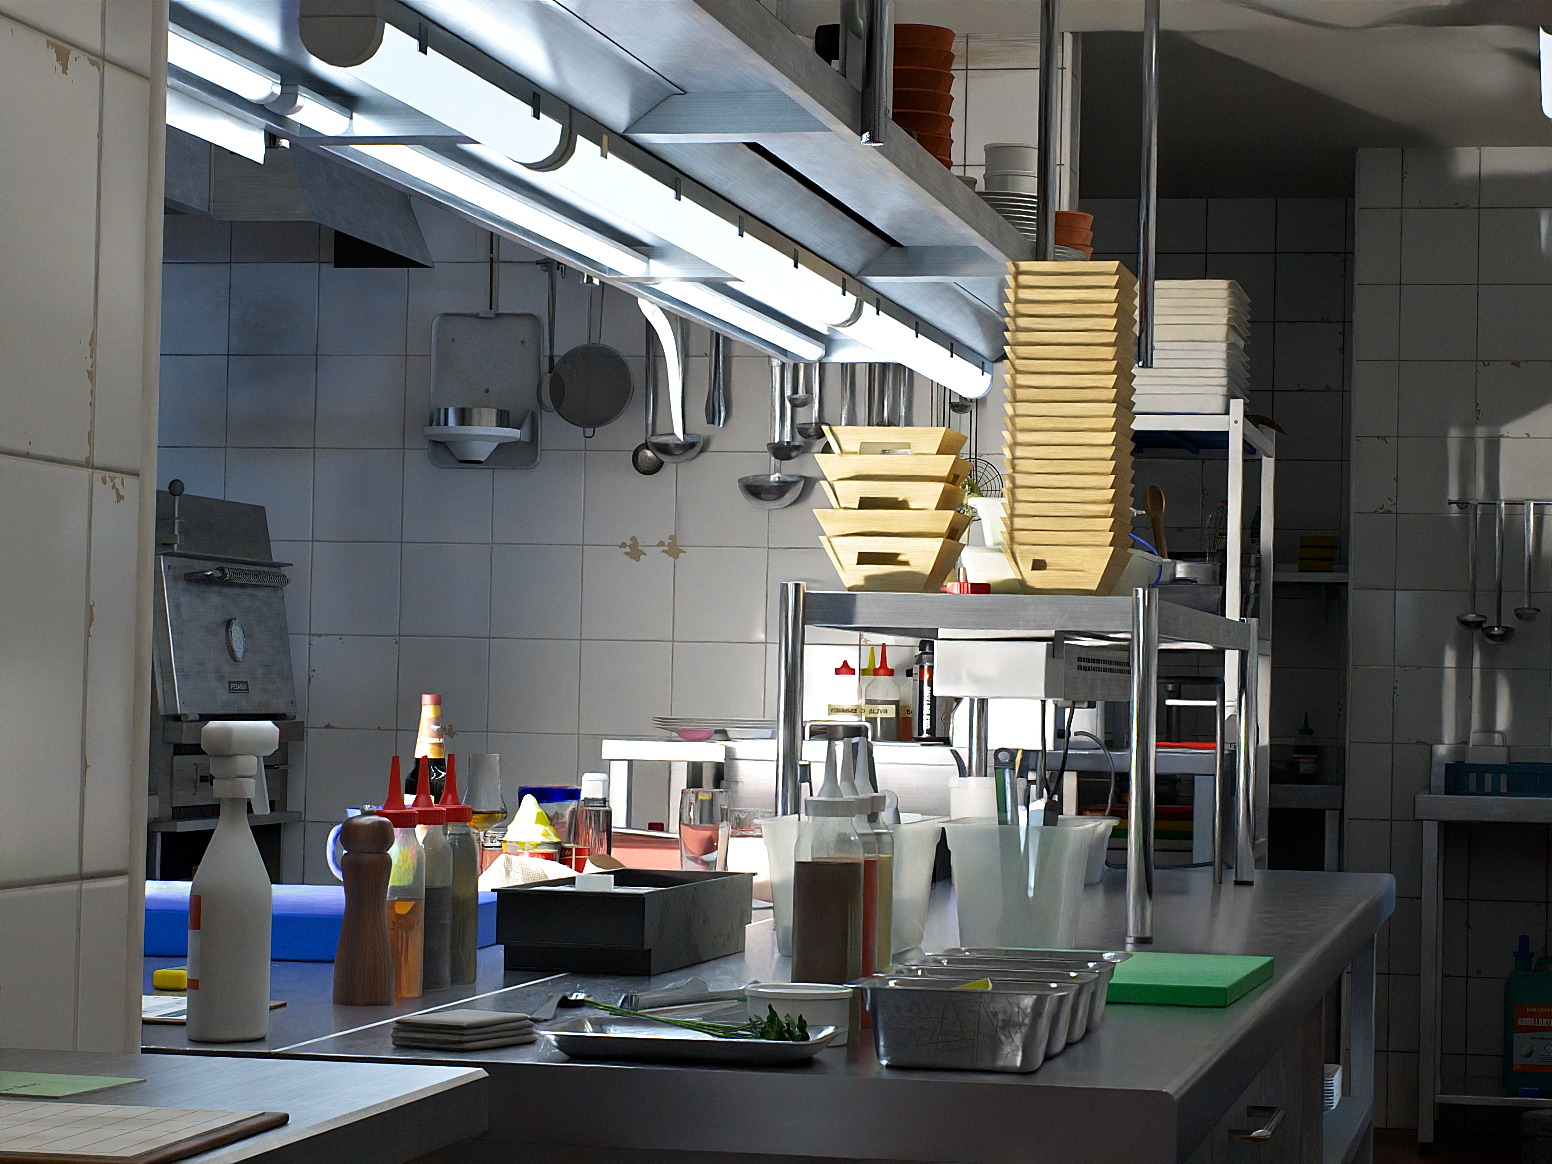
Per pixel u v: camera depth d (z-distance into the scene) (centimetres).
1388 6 760.7
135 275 193.2
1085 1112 283.7
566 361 810.3
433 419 822.1
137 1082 159.5
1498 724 1000.2
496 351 819.9
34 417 180.7
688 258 503.4
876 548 463.9
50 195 182.2
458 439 802.6
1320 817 1107.8
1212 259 1120.1
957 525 470.6
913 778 638.2
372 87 375.0
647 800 810.0
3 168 176.7
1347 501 1109.5
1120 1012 351.5
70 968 186.1
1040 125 496.6
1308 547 1098.3
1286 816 1109.8
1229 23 783.5
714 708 807.8
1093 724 755.9
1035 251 497.7
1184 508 1119.1
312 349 828.9
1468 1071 998.6
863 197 449.9
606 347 807.0
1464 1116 998.4
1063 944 422.3
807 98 349.8
